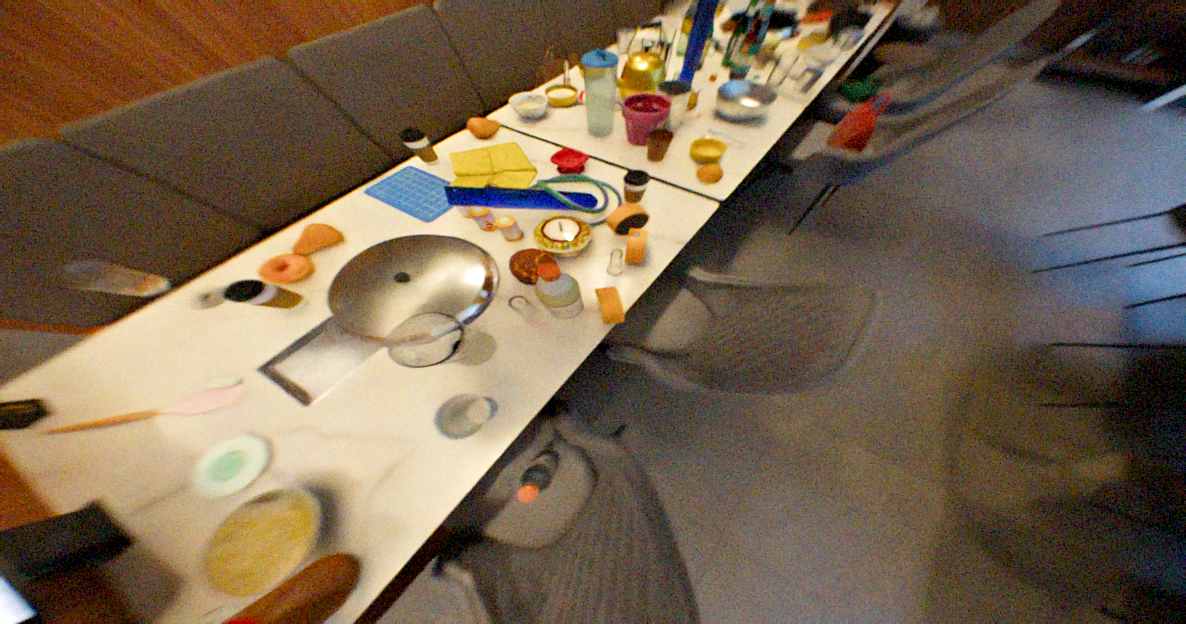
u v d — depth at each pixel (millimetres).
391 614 866
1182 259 1505
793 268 1473
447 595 886
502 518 628
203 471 448
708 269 1469
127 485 446
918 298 1390
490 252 664
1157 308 1366
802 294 597
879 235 1579
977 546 944
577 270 640
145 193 745
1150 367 1230
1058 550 940
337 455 466
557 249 589
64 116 616
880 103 1329
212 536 381
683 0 3204
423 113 1132
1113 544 947
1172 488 1022
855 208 1677
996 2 2350
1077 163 1874
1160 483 1029
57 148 626
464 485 447
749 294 766
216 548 378
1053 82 2366
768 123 910
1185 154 1921
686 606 315
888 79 1470
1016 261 1497
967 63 1194
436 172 796
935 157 1901
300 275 609
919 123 1135
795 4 1379
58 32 560
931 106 2192
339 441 476
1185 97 2085
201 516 428
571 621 426
